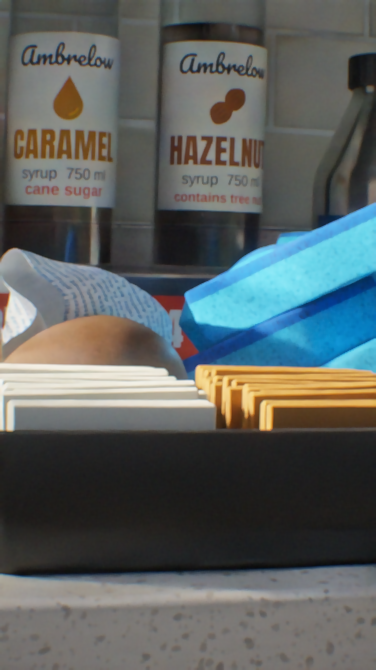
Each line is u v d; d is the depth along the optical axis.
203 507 0.357
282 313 0.570
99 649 0.331
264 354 0.562
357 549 0.370
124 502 0.351
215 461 0.356
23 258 0.527
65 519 0.348
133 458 0.350
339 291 0.579
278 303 0.569
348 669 0.348
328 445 0.363
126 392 0.369
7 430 0.342
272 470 0.360
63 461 0.346
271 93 1.018
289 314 0.566
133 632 0.332
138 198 0.998
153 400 0.371
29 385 0.378
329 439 0.363
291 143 1.024
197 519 0.357
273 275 0.568
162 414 0.359
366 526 0.369
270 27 1.013
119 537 0.352
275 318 0.565
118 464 0.349
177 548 0.357
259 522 0.361
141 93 0.992
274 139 1.020
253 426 0.379
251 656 0.341
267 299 0.571
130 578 0.352
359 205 0.859
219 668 0.339
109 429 0.356
